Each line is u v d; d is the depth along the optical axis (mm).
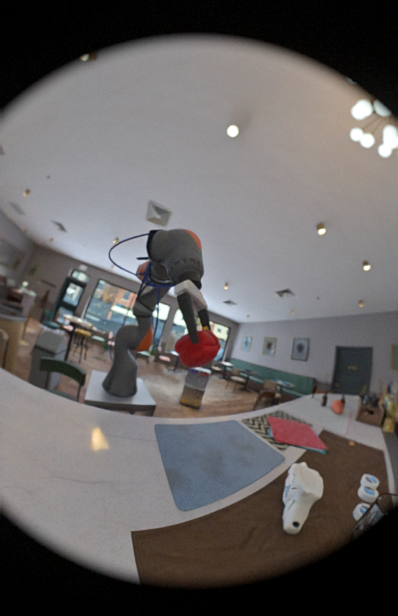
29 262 3018
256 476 160
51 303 3505
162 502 91
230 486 137
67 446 123
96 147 639
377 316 1649
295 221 1153
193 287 271
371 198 404
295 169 633
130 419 307
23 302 2099
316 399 797
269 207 1138
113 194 1341
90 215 1773
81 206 1536
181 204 1447
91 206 1554
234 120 417
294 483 91
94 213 1725
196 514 76
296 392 2952
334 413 478
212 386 3896
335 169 433
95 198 1392
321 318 3234
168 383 3194
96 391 512
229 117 402
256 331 5839
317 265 1612
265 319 5269
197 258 296
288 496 77
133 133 568
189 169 954
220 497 111
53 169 731
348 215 711
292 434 326
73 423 187
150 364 4527
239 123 432
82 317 4139
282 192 905
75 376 573
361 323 2031
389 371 1067
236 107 311
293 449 246
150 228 2027
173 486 127
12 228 1717
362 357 1819
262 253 1924
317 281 1948
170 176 1062
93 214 1749
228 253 2219
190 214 1591
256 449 263
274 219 1262
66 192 1188
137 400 600
